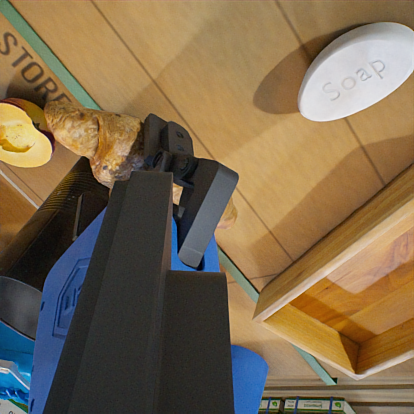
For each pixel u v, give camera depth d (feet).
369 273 1.624
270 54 1.238
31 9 1.393
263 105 1.351
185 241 0.652
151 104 1.485
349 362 1.860
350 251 1.391
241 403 2.155
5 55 1.550
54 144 1.614
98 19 1.340
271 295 1.771
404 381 5.936
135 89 1.466
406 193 1.239
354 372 1.843
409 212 1.224
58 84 1.559
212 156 1.548
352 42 1.064
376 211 1.345
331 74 1.129
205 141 1.514
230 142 1.483
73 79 1.512
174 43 1.311
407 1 1.047
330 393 6.773
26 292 1.430
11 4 1.405
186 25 1.262
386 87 1.106
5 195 2.121
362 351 1.879
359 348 1.909
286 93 1.300
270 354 2.296
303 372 2.307
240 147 1.483
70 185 1.392
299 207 1.574
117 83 1.474
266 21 1.182
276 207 1.609
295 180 1.500
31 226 1.291
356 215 1.460
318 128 1.342
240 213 1.689
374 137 1.303
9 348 1.841
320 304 1.837
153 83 1.427
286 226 1.656
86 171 1.430
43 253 1.201
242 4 1.173
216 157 1.545
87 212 0.981
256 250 1.799
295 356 2.231
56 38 1.434
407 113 1.224
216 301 0.165
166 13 1.258
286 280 1.712
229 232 1.780
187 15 1.242
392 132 1.275
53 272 0.822
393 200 1.285
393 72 1.070
